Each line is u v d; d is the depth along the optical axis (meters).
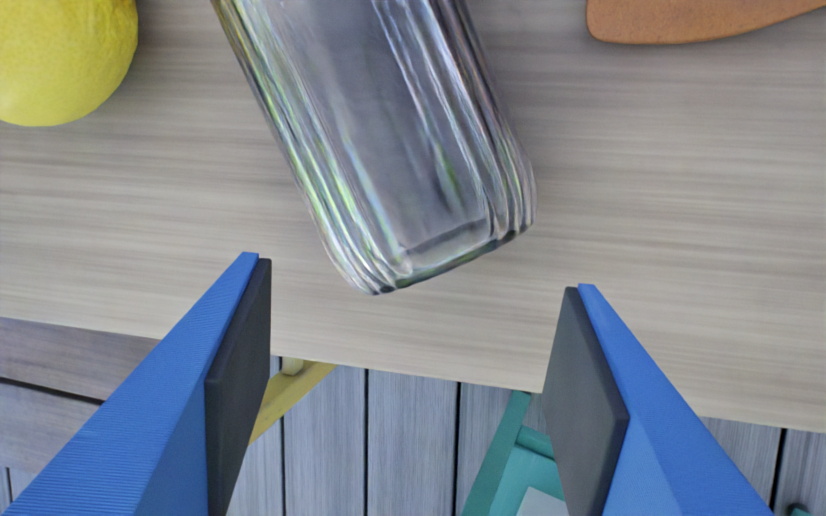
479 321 0.250
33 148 0.288
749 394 0.229
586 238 0.233
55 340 0.685
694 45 0.211
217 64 0.257
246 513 1.241
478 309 0.249
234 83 0.256
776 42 0.205
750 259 0.220
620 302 0.234
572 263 0.236
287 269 0.267
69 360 0.686
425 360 0.259
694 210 0.221
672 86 0.215
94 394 0.686
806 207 0.212
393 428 1.120
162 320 0.289
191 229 0.275
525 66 0.226
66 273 0.297
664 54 0.214
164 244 0.280
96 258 0.291
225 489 0.091
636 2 0.205
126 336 0.660
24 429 0.723
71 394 0.706
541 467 0.900
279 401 0.877
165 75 0.264
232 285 0.100
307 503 1.200
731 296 0.224
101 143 0.278
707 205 0.220
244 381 0.097
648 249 0.228
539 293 0.241
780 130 0.210
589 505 0.090
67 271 0.297
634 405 0.084
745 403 0.230
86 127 0.279
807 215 0.213
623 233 0.229
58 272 0.298
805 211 0.213
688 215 0.222
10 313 0.311
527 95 0.228
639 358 0.094
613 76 0.219
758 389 0.228
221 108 0.260
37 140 0.287
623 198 0.227
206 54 0.257
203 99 0.261
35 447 0.724
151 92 0.267
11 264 0.305
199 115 0.263
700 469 0.075
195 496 0.084
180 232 0.277
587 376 0.096
